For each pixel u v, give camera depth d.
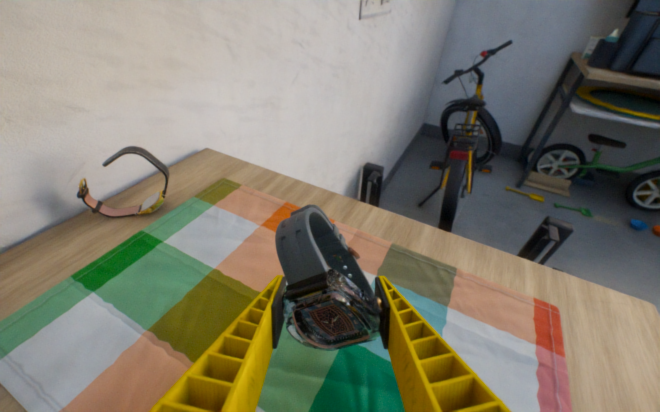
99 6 0.276
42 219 0.292
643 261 1.543
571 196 1.988
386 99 1.256
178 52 0.360
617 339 0.230
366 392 0.191
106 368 0.194
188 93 0.391
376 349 0.213
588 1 1.709
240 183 0.368
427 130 2.575
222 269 0.262
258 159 0.580
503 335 0.227
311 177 0.833
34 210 0.284
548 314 0.244
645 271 1.488
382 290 0.143
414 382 0.092
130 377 0.190
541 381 0.202
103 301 0.231
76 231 0.289
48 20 0.249
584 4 1.723
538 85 2.036
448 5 1.790
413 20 1.224
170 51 0.351
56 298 0.231
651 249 1.619
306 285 0.133
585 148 2.112
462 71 1.661
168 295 0.238
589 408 0.191
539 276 0.276
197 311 0.229
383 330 0.134
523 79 2.056
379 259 0.281
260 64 0.496
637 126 1.914
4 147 0.250
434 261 0.283
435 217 1.734
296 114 0.650
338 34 0.699
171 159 0.402
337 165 0.989
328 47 0.678
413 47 1.372
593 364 0.214
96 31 0.280
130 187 0.349
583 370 0.210
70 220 0.301
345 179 1.117
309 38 0.598
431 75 2.086
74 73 0.276
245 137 0.523
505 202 1.892
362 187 1.270
